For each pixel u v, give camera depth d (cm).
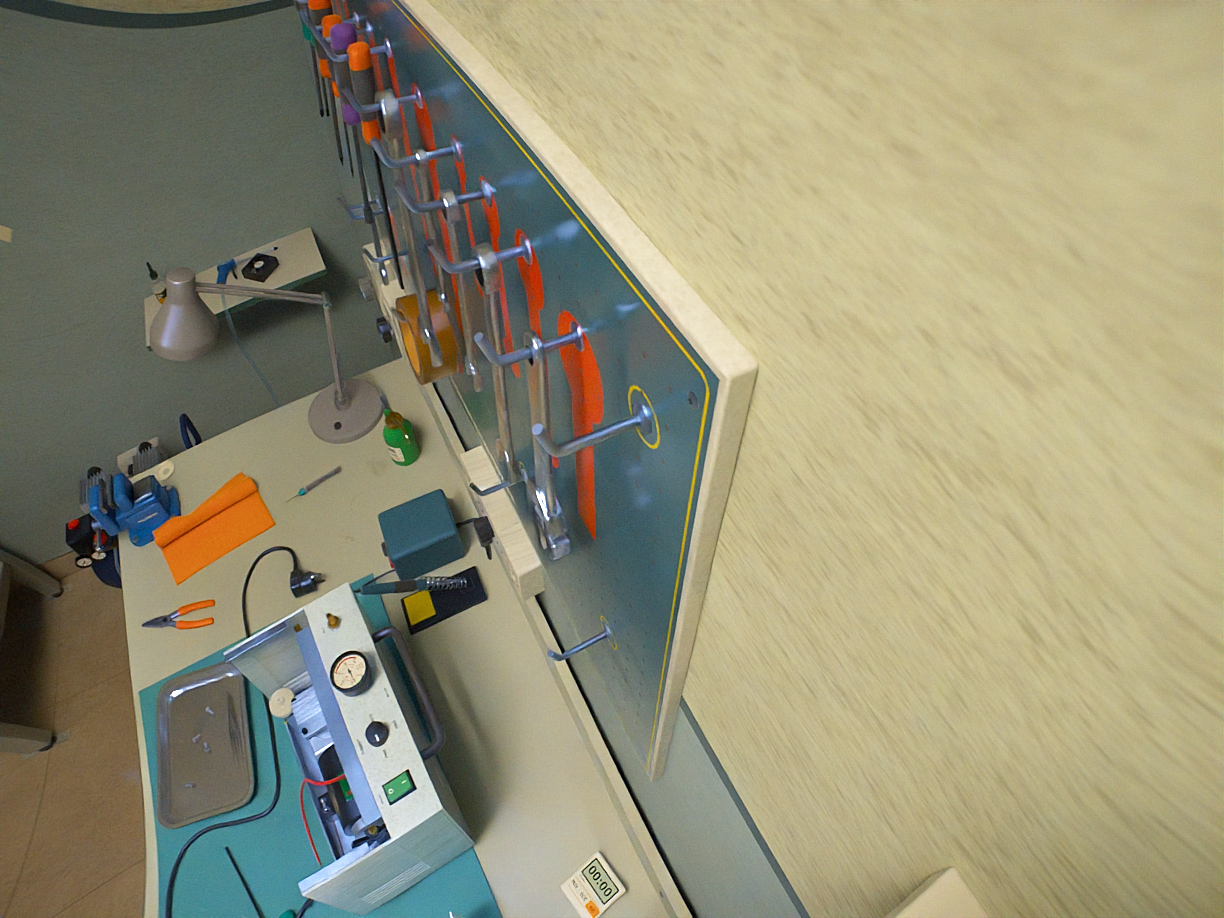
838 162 18.7
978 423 17.6
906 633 23.8
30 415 180.6
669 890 86.8
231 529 129.6
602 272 33.2
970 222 15.5
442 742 85.6
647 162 28.5
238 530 129.4
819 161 19.4
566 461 54.3
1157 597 14.0
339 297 215.0
